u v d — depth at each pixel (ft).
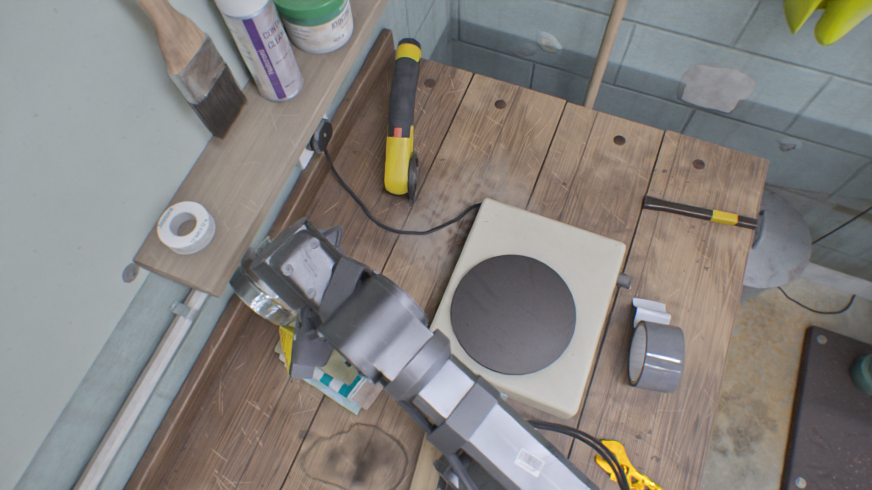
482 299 2.607
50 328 1.692
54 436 1.952
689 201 3.084
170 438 2.549
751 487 5.227
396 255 3.005
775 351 5.703
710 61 4.049
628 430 2.635
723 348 2.771
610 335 2.810
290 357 1.935
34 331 1.640
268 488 2.579
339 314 1.265
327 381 2.675
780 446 5.357
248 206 1.986
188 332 2.524
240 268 2.165
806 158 4.515
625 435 2.627
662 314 2.740
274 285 1.431
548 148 3.250
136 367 2.255
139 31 1.637
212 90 1.751
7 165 1.395
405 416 2.685
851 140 4.195
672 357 2.456
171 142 1.917
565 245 2.735
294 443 2.651
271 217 2.893
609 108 4.856
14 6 1.285
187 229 1.958
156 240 1.945
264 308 2.107
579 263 2.698
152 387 2.272
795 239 4.679
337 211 3.117
